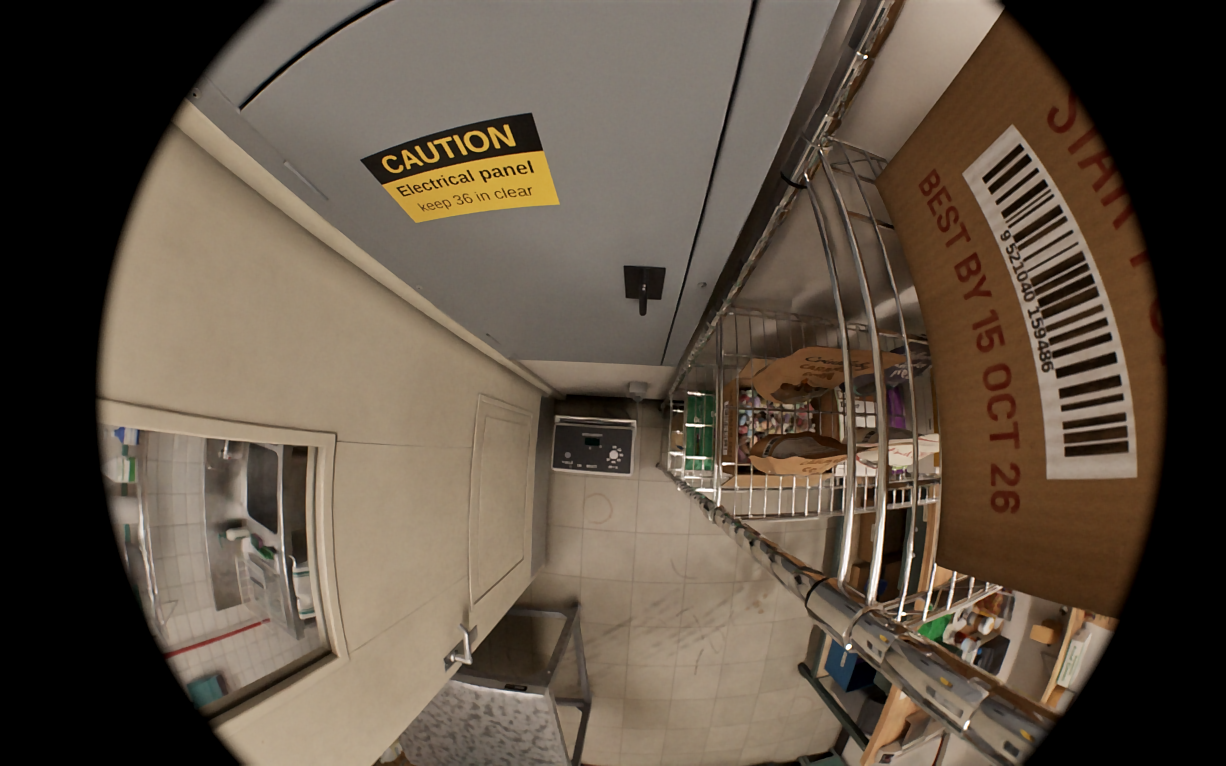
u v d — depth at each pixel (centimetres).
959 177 8.2
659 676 143.7
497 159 14.5
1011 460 7.2
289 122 7.0
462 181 15.9
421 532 57.7
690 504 163.7
